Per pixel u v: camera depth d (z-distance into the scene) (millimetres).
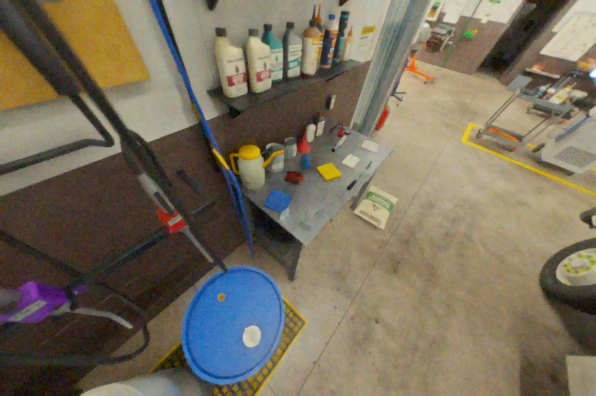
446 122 4062
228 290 932
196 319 847
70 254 765
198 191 850
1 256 612
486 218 2418
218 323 845
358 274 1827
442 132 3765
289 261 1852
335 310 1615
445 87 5498
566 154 3018
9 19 352
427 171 2932
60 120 544
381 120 3433
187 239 1248
